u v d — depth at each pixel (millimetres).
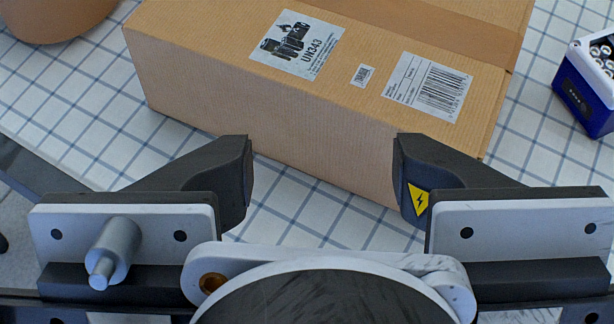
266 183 367
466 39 320
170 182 162
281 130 340
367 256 111
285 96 311
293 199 362
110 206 128
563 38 435
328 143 329
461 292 106
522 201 127
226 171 175
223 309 97
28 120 391
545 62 422
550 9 452
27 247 1218
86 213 125
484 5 337
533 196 129
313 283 95
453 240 127
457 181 162
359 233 351
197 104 359
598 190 130
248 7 334
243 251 110
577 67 371
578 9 453
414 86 305
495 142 385
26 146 380
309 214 357
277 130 342
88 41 429
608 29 375
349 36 323
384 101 300
